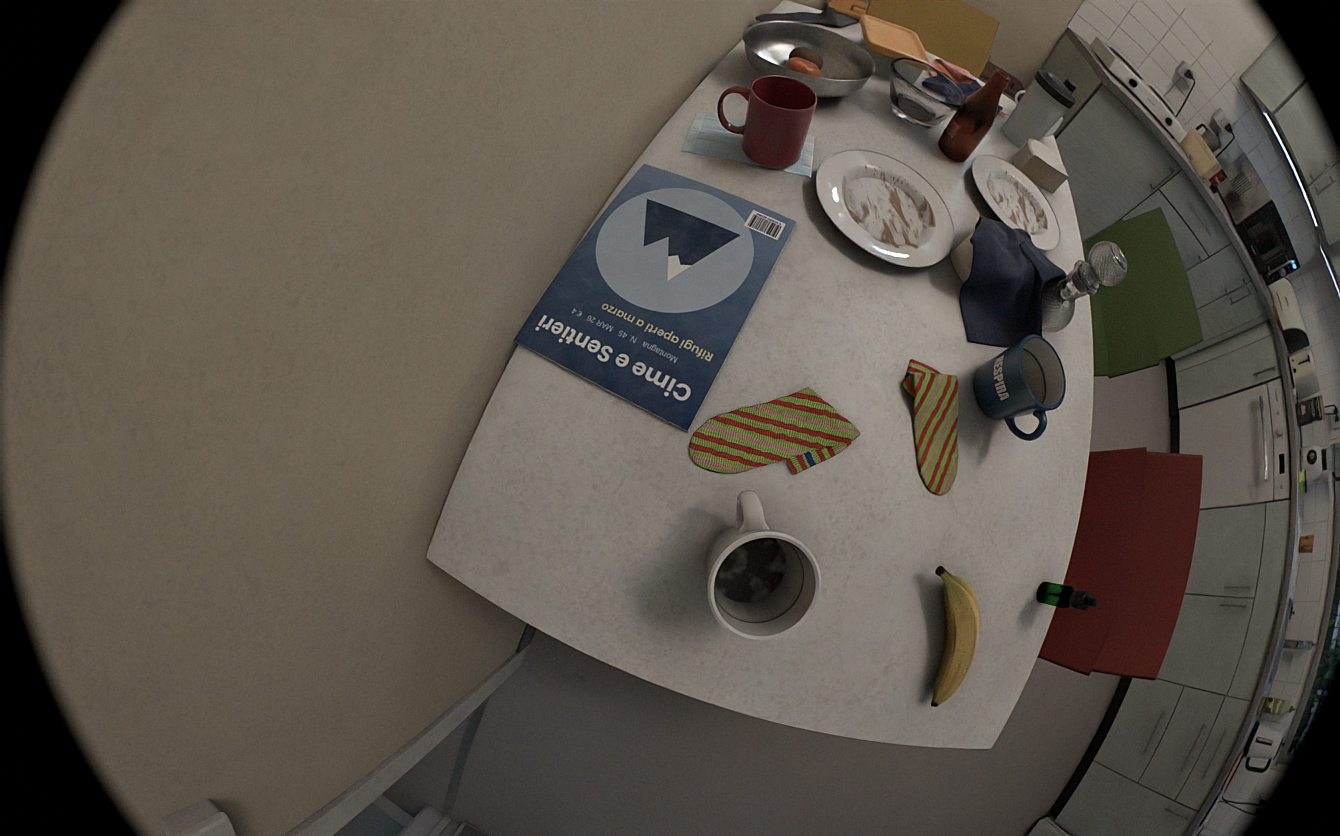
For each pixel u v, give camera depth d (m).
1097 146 0.690
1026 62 0.860
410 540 0.343
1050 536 0.341
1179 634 0.596
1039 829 0.593
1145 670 0.222
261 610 0.149
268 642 0.152
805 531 0.351
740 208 0.421
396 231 0.205
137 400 0.055
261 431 0.146
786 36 0.477
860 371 0.384
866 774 0.863
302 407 0.177
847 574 0.341
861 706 0.309
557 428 0.371
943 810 0.783
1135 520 0.380
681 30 0.386
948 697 0.281
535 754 0.888
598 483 0.360
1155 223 0.420
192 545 0.093
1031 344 0.316
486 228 0.294
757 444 0.365
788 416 0.367
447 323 0.301
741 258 0.405
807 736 0.912
